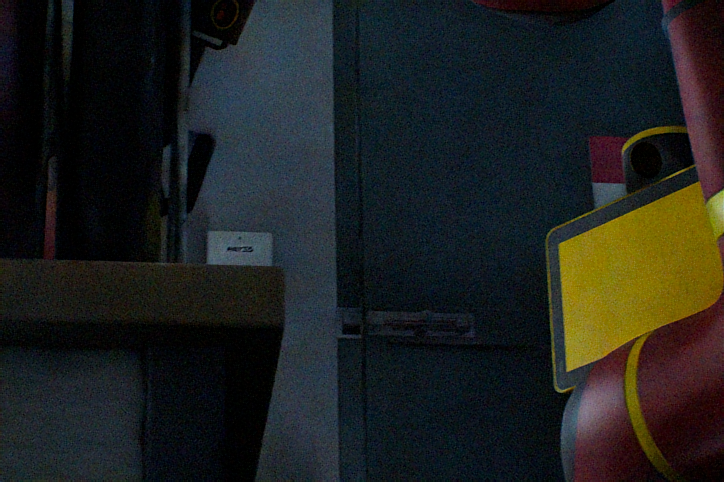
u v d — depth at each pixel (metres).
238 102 2.662
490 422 2.515
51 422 0.898
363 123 2.673
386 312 2.554
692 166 1.806
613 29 2.779
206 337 0.908
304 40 2.712
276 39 2.708
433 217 2.626
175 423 0.896
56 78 1.131
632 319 1.808
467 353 2.551
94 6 1.002
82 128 0.973
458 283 2.591
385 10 2.751
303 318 2.543
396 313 2.555
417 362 2.539
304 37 2.714
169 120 1.447
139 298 0.897
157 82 1.000
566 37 2.765
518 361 2.554
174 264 0.907
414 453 2.487
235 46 2.697
